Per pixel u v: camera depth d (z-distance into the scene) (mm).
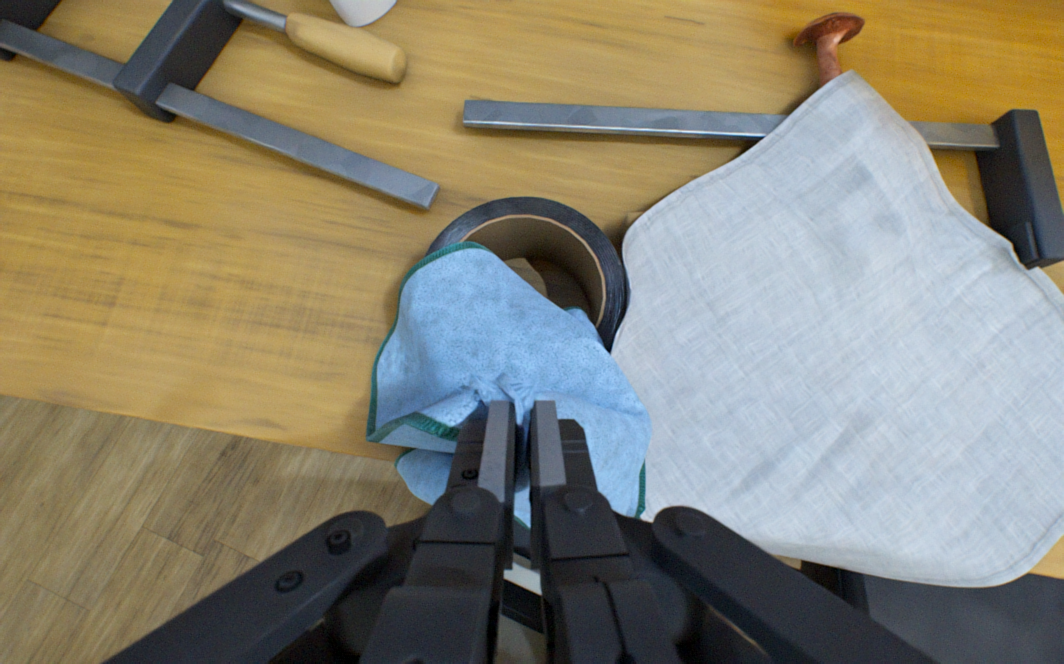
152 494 1214
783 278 253
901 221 254
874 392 252
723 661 74
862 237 244
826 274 249
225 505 1214
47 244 257
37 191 264
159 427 1253
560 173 278
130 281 254
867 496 238
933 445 247
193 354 246
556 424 106
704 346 255
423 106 285
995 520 238
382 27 297
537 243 244
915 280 264
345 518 75
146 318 249
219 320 250
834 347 256
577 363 190
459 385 195
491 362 191
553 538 72
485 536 72
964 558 234
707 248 248
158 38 259
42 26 289
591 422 151
